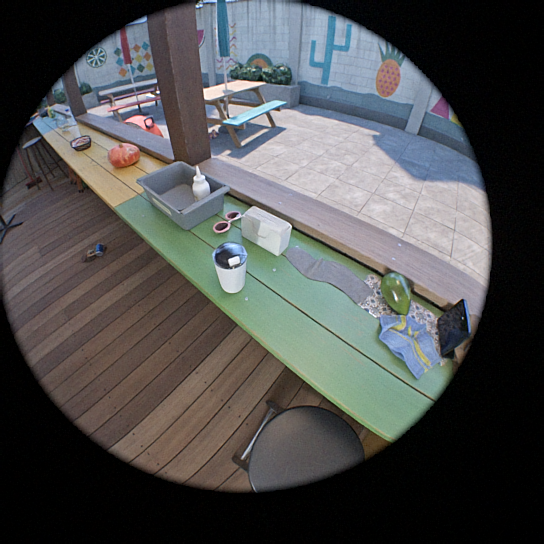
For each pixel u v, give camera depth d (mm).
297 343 506
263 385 1237
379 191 2625
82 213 2449
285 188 876
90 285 1743
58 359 1307
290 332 525
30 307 1577
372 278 622
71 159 1307
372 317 542
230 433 1066
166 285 1740
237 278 538
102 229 2236
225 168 1004
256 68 5361
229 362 1334
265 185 895
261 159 3253
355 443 496
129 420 1092
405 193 2600
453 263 1807
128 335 1453
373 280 617
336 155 3336
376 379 439
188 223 763
